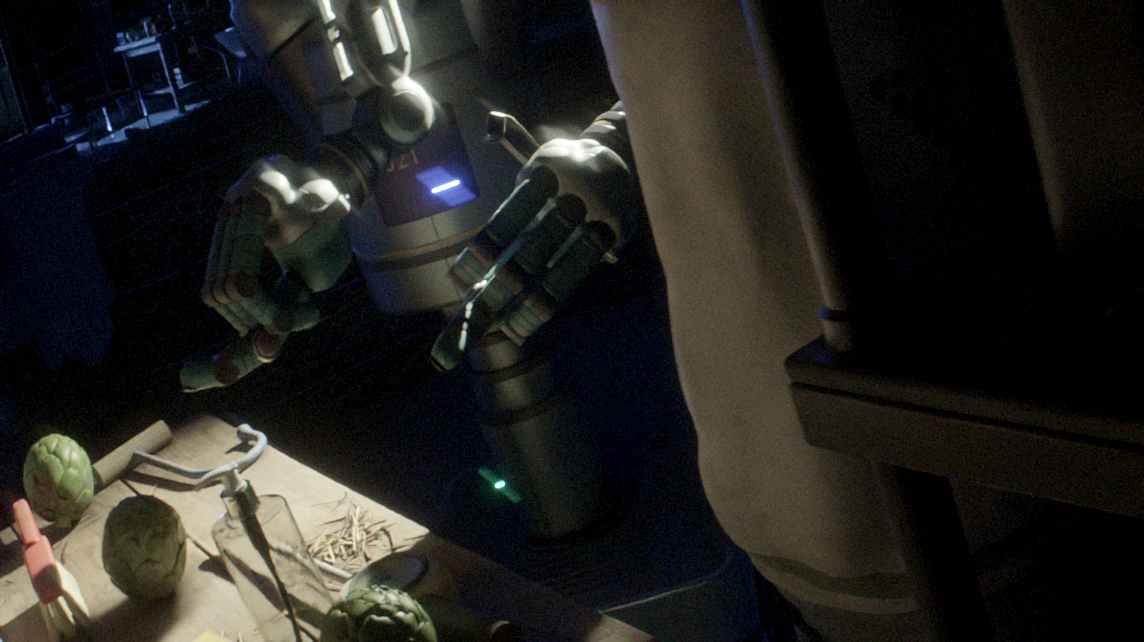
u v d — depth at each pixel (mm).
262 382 3478
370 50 1407
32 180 4382
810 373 697
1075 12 668
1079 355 643
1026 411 614
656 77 842
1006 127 910
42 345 4566
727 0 801
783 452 892
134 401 3908
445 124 1834
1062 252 737
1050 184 721
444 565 1143
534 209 1276
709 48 814
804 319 865
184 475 1417
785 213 858
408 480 3162
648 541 2107
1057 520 967
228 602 1142
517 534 2192
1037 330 676
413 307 1906
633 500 2242
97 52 14326
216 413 3393
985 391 630
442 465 3196
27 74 13599
